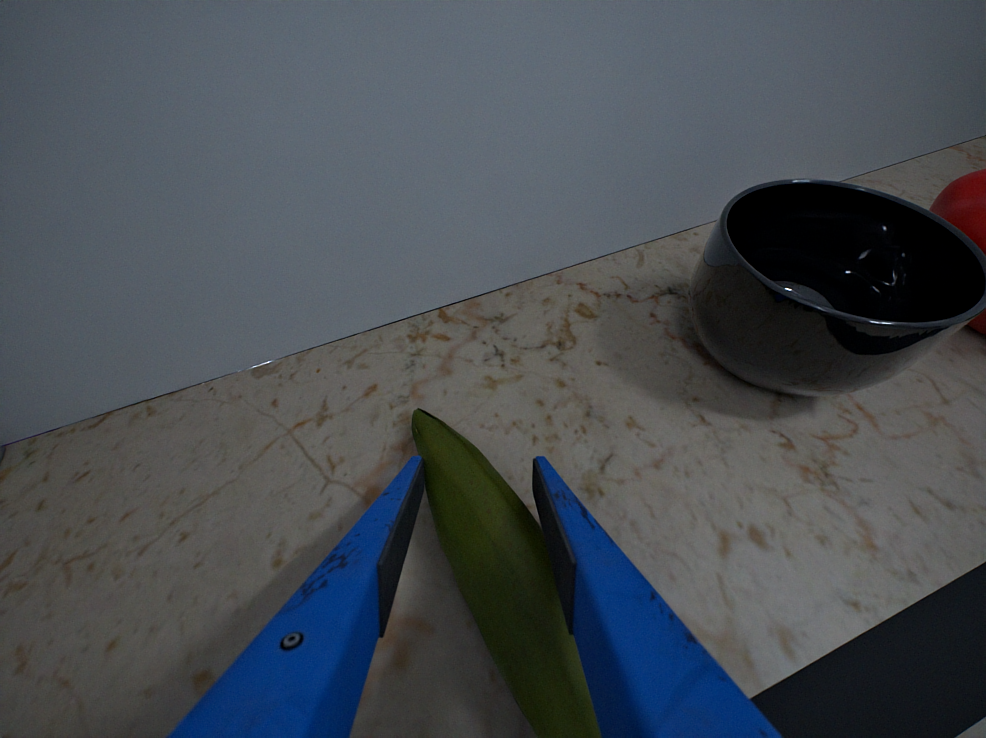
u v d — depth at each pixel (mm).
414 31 137
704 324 183
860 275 198
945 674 129
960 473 168
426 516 167
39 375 177
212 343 199
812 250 208
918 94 262
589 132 191
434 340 226
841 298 206
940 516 158
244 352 210
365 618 79
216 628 146
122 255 154
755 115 223
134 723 131
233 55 125
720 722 54
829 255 205
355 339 229
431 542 161
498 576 123
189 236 158
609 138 198
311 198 165
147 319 177
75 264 151
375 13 130
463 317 236
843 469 171
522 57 156
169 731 130
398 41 138
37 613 152
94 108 122
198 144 138
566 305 238
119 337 178
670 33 171
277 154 149
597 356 214
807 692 128
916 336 134
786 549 153
